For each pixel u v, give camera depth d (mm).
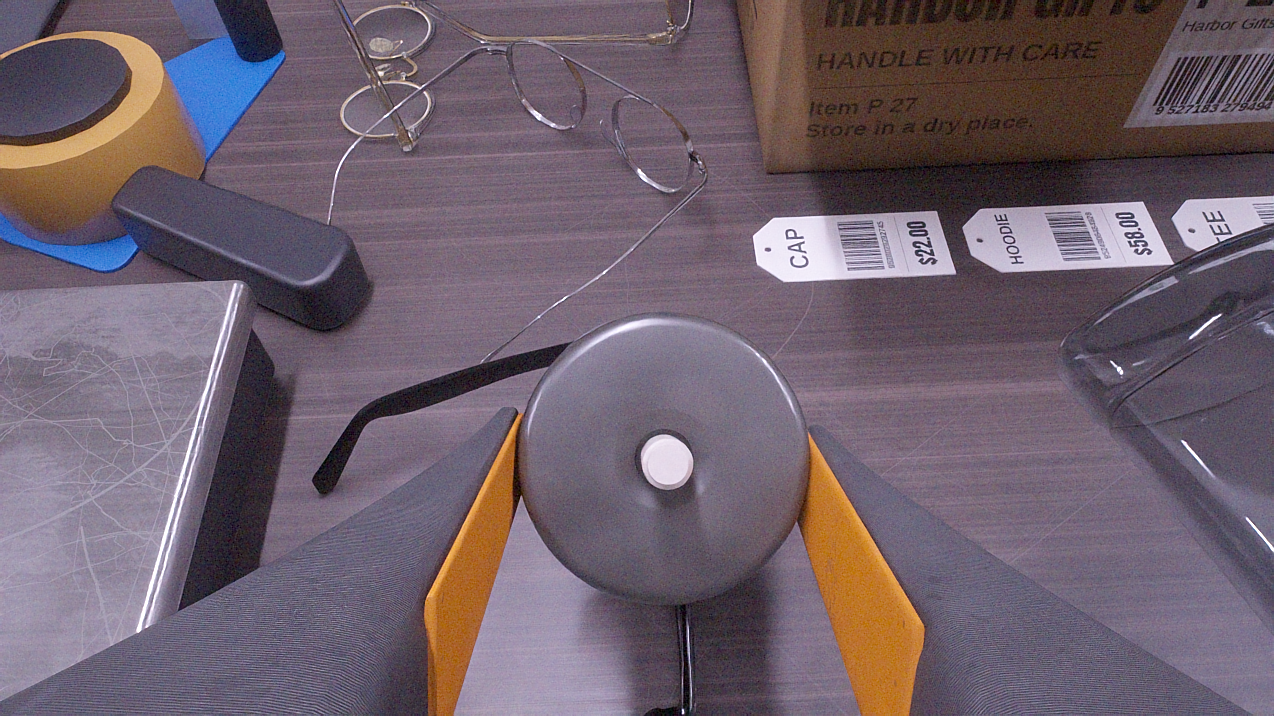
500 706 314
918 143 446
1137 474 359
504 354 400
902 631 103
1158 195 445
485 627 330
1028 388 383
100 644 268
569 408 157
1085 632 96
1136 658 92
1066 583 334
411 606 97
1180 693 86
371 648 87
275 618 89
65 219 426
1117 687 86
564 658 323
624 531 156
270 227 400
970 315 406
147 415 314
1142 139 449
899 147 447
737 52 517
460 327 409
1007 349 395
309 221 402
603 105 494
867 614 117
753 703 312
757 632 326
